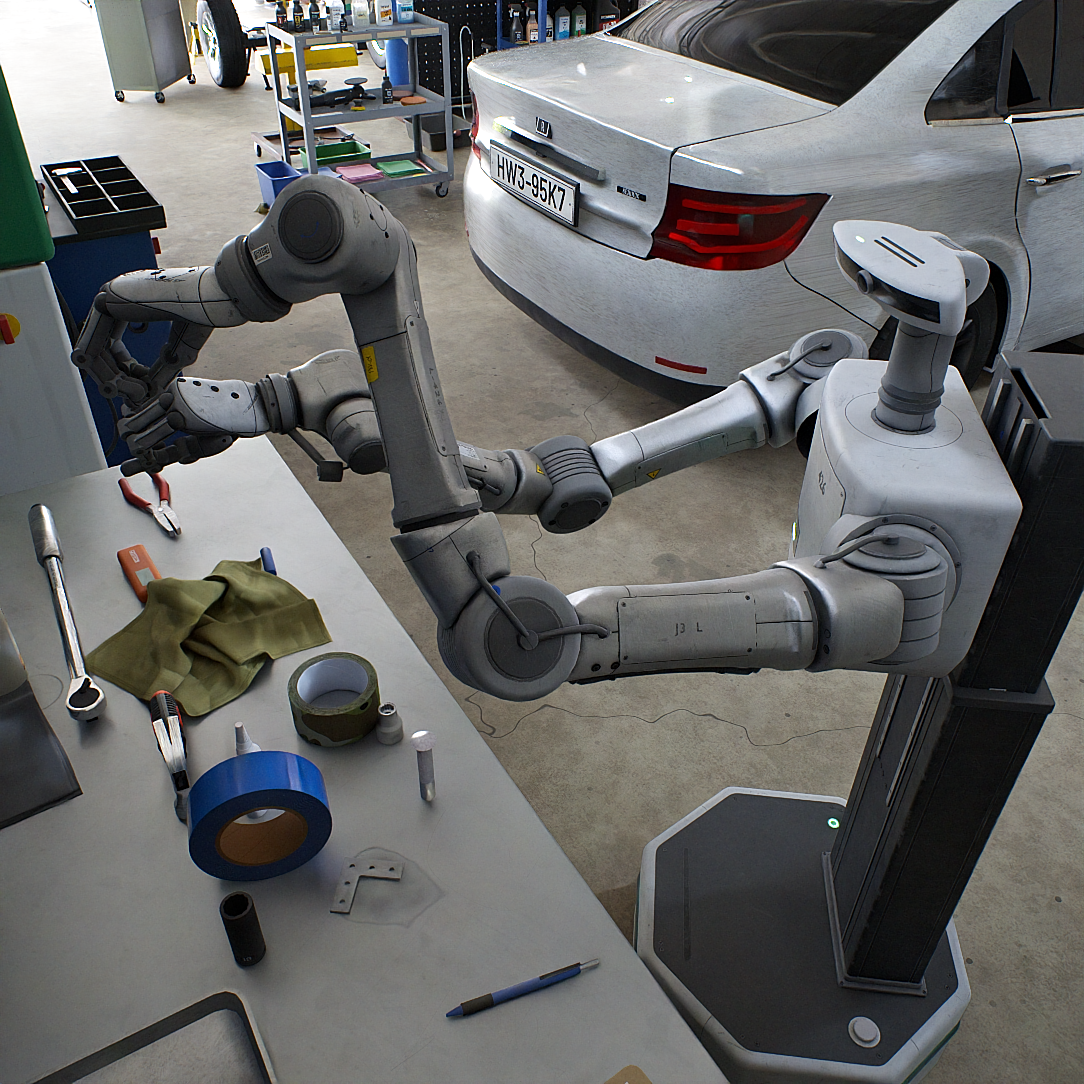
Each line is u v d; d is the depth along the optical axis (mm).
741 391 1283
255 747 999
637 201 2746
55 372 1863
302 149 5543
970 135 2789
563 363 3838
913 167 2692
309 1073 821
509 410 3536
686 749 2281
